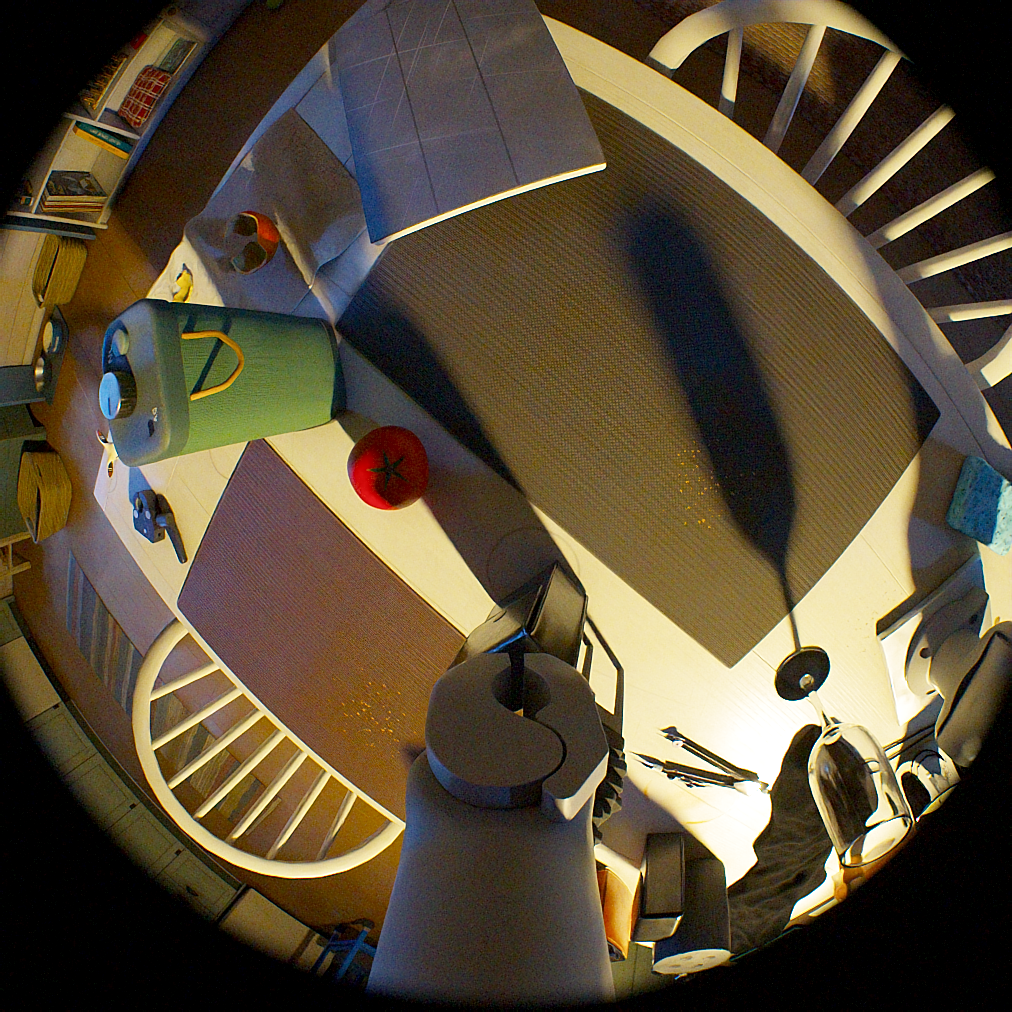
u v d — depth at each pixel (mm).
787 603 358
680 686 390
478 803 126
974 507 281
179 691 1650
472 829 115
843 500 336
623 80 327
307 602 458
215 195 425
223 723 1603
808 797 340
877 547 335
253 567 468
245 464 452
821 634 355
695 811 405
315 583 451
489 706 173
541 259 364
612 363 365
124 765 2087
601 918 90
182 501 486
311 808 1574
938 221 819
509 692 219
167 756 1818
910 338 305
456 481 406
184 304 245
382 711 459
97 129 1034
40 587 1971
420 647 435
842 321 318
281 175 401
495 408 388
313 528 442
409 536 423
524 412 384
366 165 344
